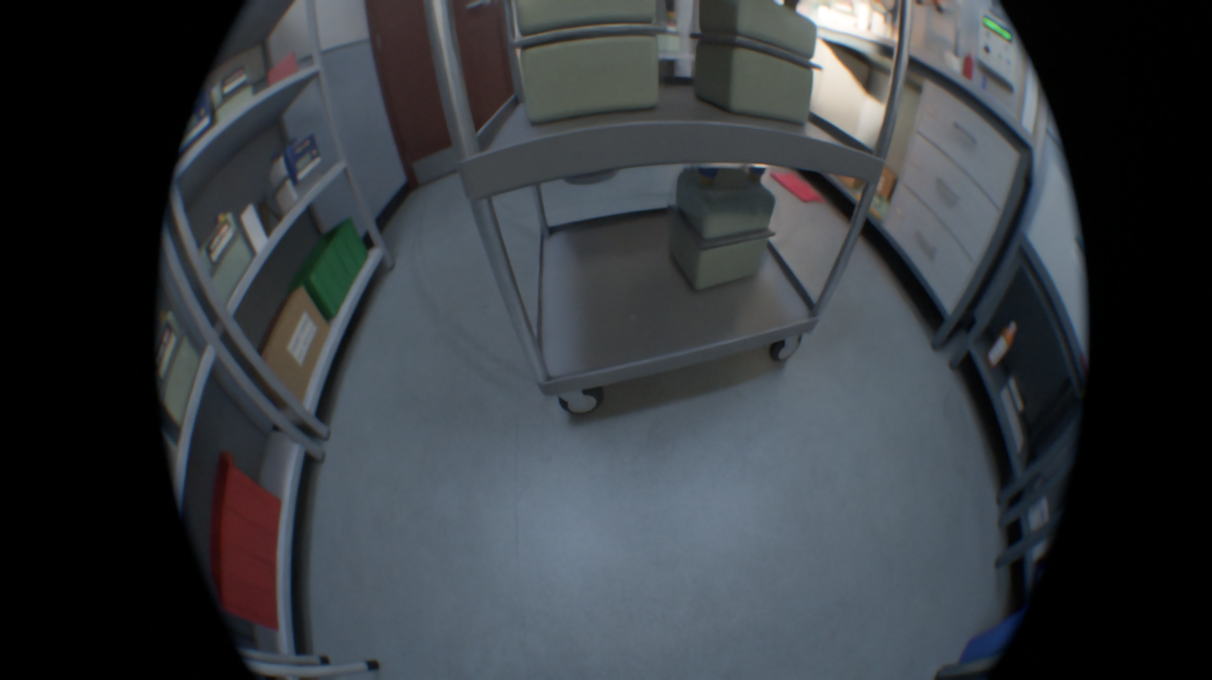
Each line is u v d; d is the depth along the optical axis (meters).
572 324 0.561
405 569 0.377
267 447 0.340
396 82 1.068
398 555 0.392
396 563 0.379
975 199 0.303
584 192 1.229
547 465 0.546
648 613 0.374
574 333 0.548
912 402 0.530
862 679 0.169
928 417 0.486
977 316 0.555
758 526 0.447
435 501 0.482
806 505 0.452
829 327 0.720
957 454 0.378
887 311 0.749
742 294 0.593
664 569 0.421
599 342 0.533
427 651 0.277
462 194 1.389
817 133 0.361
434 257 1.023
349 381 0.661
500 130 0.347
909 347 0.646
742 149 0.254
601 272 0.649
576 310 0.583
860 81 0.949
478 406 0.625
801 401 0.593
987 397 0.423
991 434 0.331
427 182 1.643
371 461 0.514
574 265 0.670
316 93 0.494
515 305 0.341
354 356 0.726
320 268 0.591
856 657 0.214
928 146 0.461
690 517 0.475
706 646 0.325
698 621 0.356
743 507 0.473
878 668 0.165
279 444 0.364
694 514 0.477
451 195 1.411
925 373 0.575
